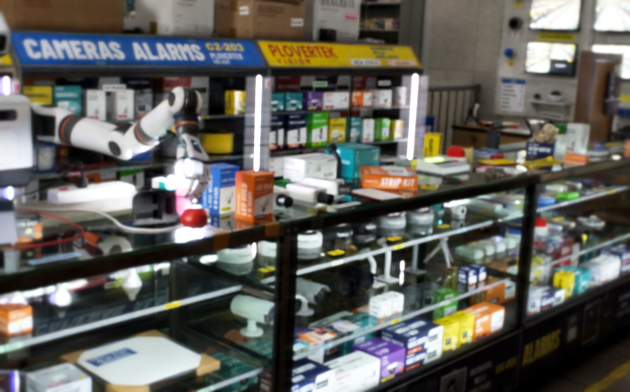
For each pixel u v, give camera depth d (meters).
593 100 3.779
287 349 2.116
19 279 1.518
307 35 4.501
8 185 2.228
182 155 1.859
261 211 2.011
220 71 3.697
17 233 1.689
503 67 6.340
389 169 2.637
